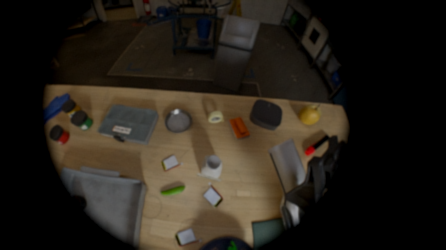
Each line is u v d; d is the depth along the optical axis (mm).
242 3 2933
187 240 308
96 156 444
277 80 1917
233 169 423
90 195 363
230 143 475
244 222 334
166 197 376
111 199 362
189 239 309
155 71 2046
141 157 447
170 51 2371
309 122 480
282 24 3171
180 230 326
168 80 1920
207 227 330
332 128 499
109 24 3330
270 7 2897
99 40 2770
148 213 349
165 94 615
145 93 619
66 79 2005
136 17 3514
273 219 330
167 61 2192
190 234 317
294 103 580
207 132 501
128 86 1858
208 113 551
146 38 2697
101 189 377
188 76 1968
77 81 1959
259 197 371
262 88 1818
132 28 3050
